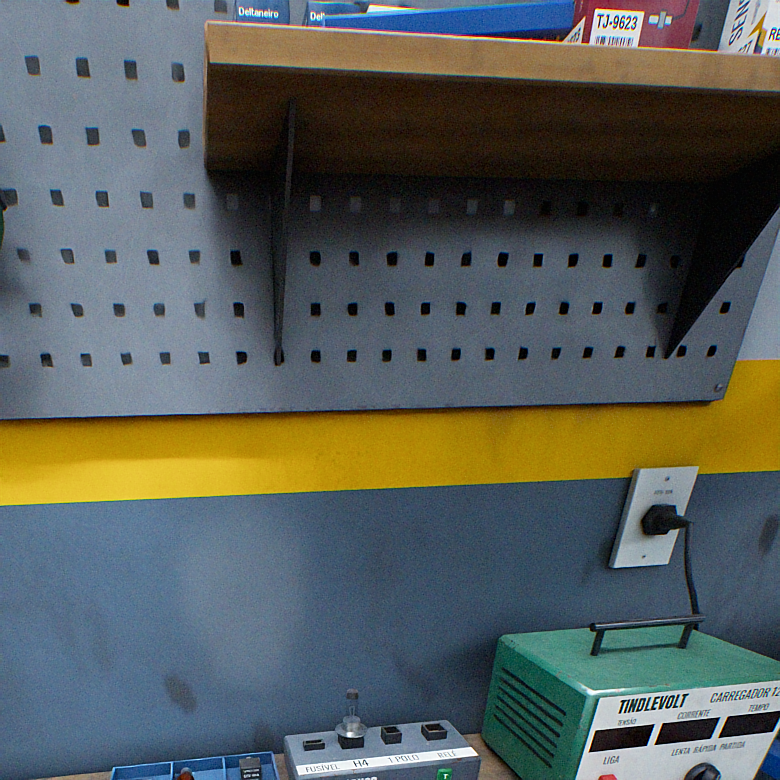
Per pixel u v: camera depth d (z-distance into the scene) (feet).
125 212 1.537
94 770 2.503
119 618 2.165
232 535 2.071
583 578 2.394
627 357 1.929
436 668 2.511
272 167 1.496
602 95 1.237
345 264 1.673
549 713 2.005
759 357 2.043
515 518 2.210
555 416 2.036
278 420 1.900
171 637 2.238
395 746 2.274
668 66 1.207
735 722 1.925
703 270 1.771
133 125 1.454
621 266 1.788
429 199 1.663
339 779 2.125
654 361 1.949
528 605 2.420
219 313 1.685
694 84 1.229
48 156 1.458
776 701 1.905
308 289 1.690
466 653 2.495
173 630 2.224
